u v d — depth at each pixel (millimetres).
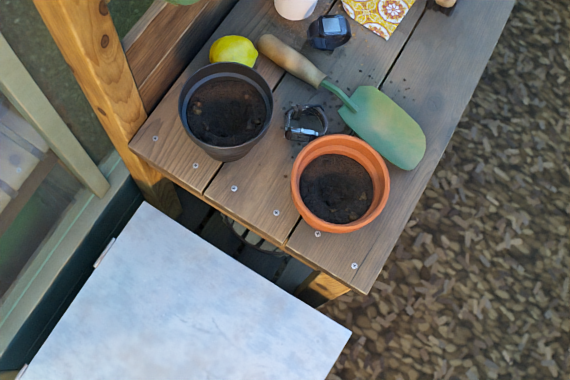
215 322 873
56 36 547
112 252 910
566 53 1827
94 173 925
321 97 808
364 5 862
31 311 947
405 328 1506
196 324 872
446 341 1492
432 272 1560
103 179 975
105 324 869
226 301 885
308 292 987
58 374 839
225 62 701
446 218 1617
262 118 706
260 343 863
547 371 1457
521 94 1763
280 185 761
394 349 1486
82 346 856
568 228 1606
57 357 849
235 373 846
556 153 1691
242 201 753
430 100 809
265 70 822
